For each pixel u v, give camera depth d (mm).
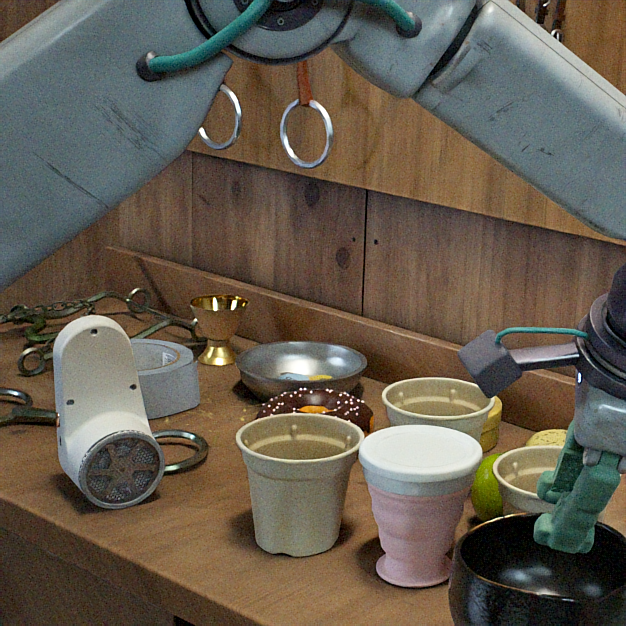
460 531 978
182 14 479
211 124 1384
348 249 1329
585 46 1103
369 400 1243
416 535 869
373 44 516
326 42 503
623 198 592
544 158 573
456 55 532
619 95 583
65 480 1009
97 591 938
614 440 661
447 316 1269
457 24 527
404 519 864
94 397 964
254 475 900
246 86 1344
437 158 1216
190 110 490
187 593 865
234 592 859
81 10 465
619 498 1063
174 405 1162
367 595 870
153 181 1484
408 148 1234
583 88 557
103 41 470
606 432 657
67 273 1610
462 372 1234
